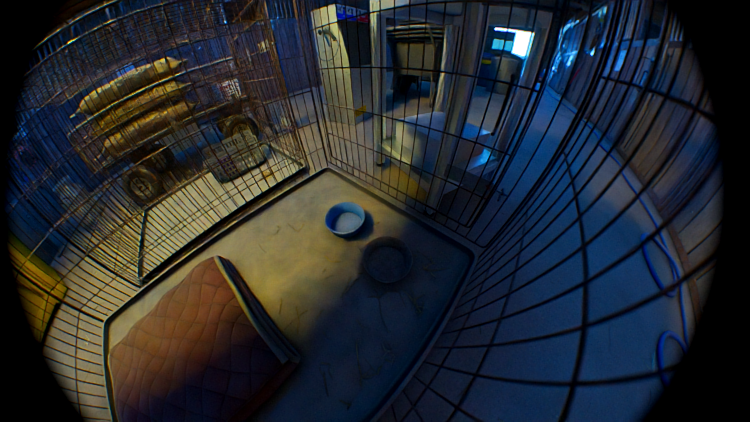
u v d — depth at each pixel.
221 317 0.303
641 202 0.508
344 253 0.515
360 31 1.208
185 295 0.336
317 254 0.516
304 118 1.575
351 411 0.235
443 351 0.319
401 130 0.699
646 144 0.606
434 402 0.243
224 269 0.412
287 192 0.721
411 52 1.369
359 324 0.367
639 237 0.381
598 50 1.438
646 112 0.595
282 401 0.243
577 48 2.310
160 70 0.590
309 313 0.390
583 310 0.064
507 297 0.180
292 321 0.374
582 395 0.149
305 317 0.382
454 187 0.563
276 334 0.323
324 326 0.367
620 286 0.292
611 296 0.286
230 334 0.276
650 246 0.328
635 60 0.617
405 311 0.384
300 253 0.520
